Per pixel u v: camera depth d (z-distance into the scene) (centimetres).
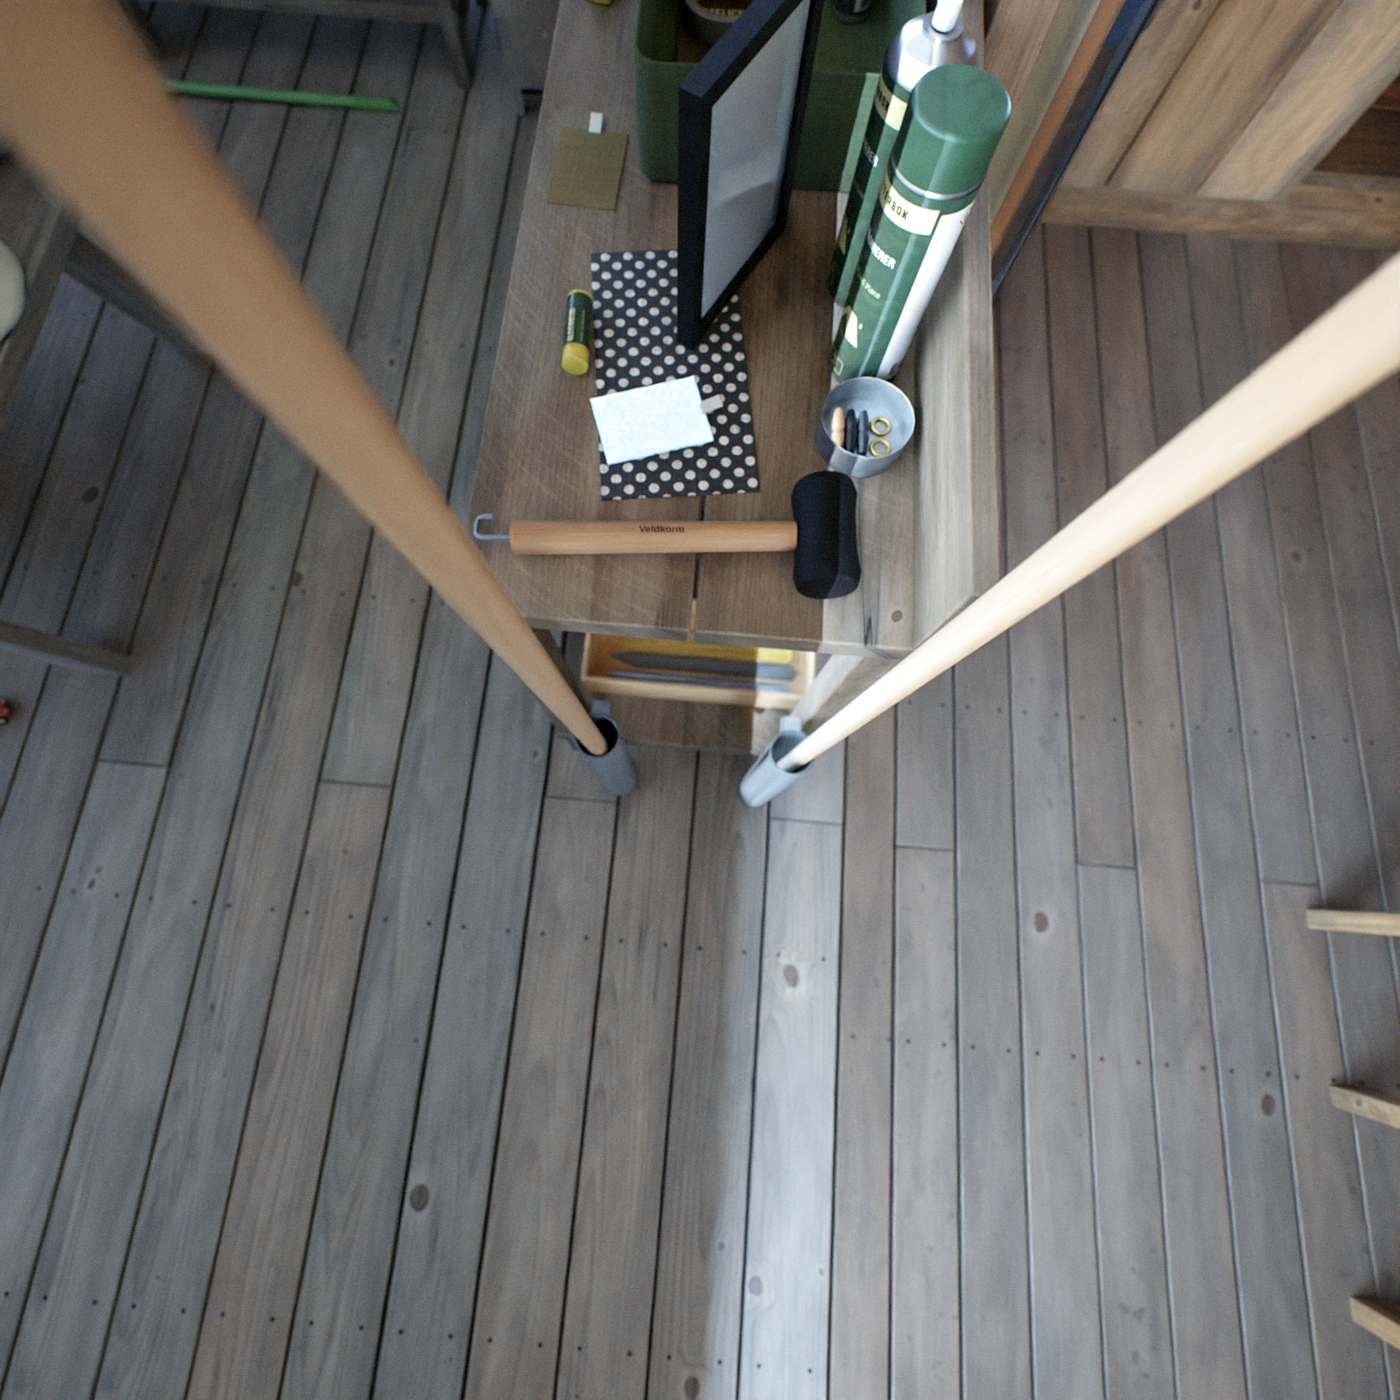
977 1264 111.8
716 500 62.6
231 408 148.9
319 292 156.5
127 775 129.4
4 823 126.9
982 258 54.7
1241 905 126.2
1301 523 145.5
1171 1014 121.5
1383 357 18.9
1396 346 18.6
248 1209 112.4
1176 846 128.7
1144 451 149.2
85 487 143.8
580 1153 116.8
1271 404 21.6
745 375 65.7
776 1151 115.4
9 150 108.2
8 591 138.0
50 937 122.2
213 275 12.2
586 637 108.9
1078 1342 109.4
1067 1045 120.0
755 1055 120.9
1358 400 153.0
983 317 53.4
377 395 150.1
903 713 134.2
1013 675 136.4
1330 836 129.5
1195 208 157.4
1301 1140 116.9
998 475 147.3
